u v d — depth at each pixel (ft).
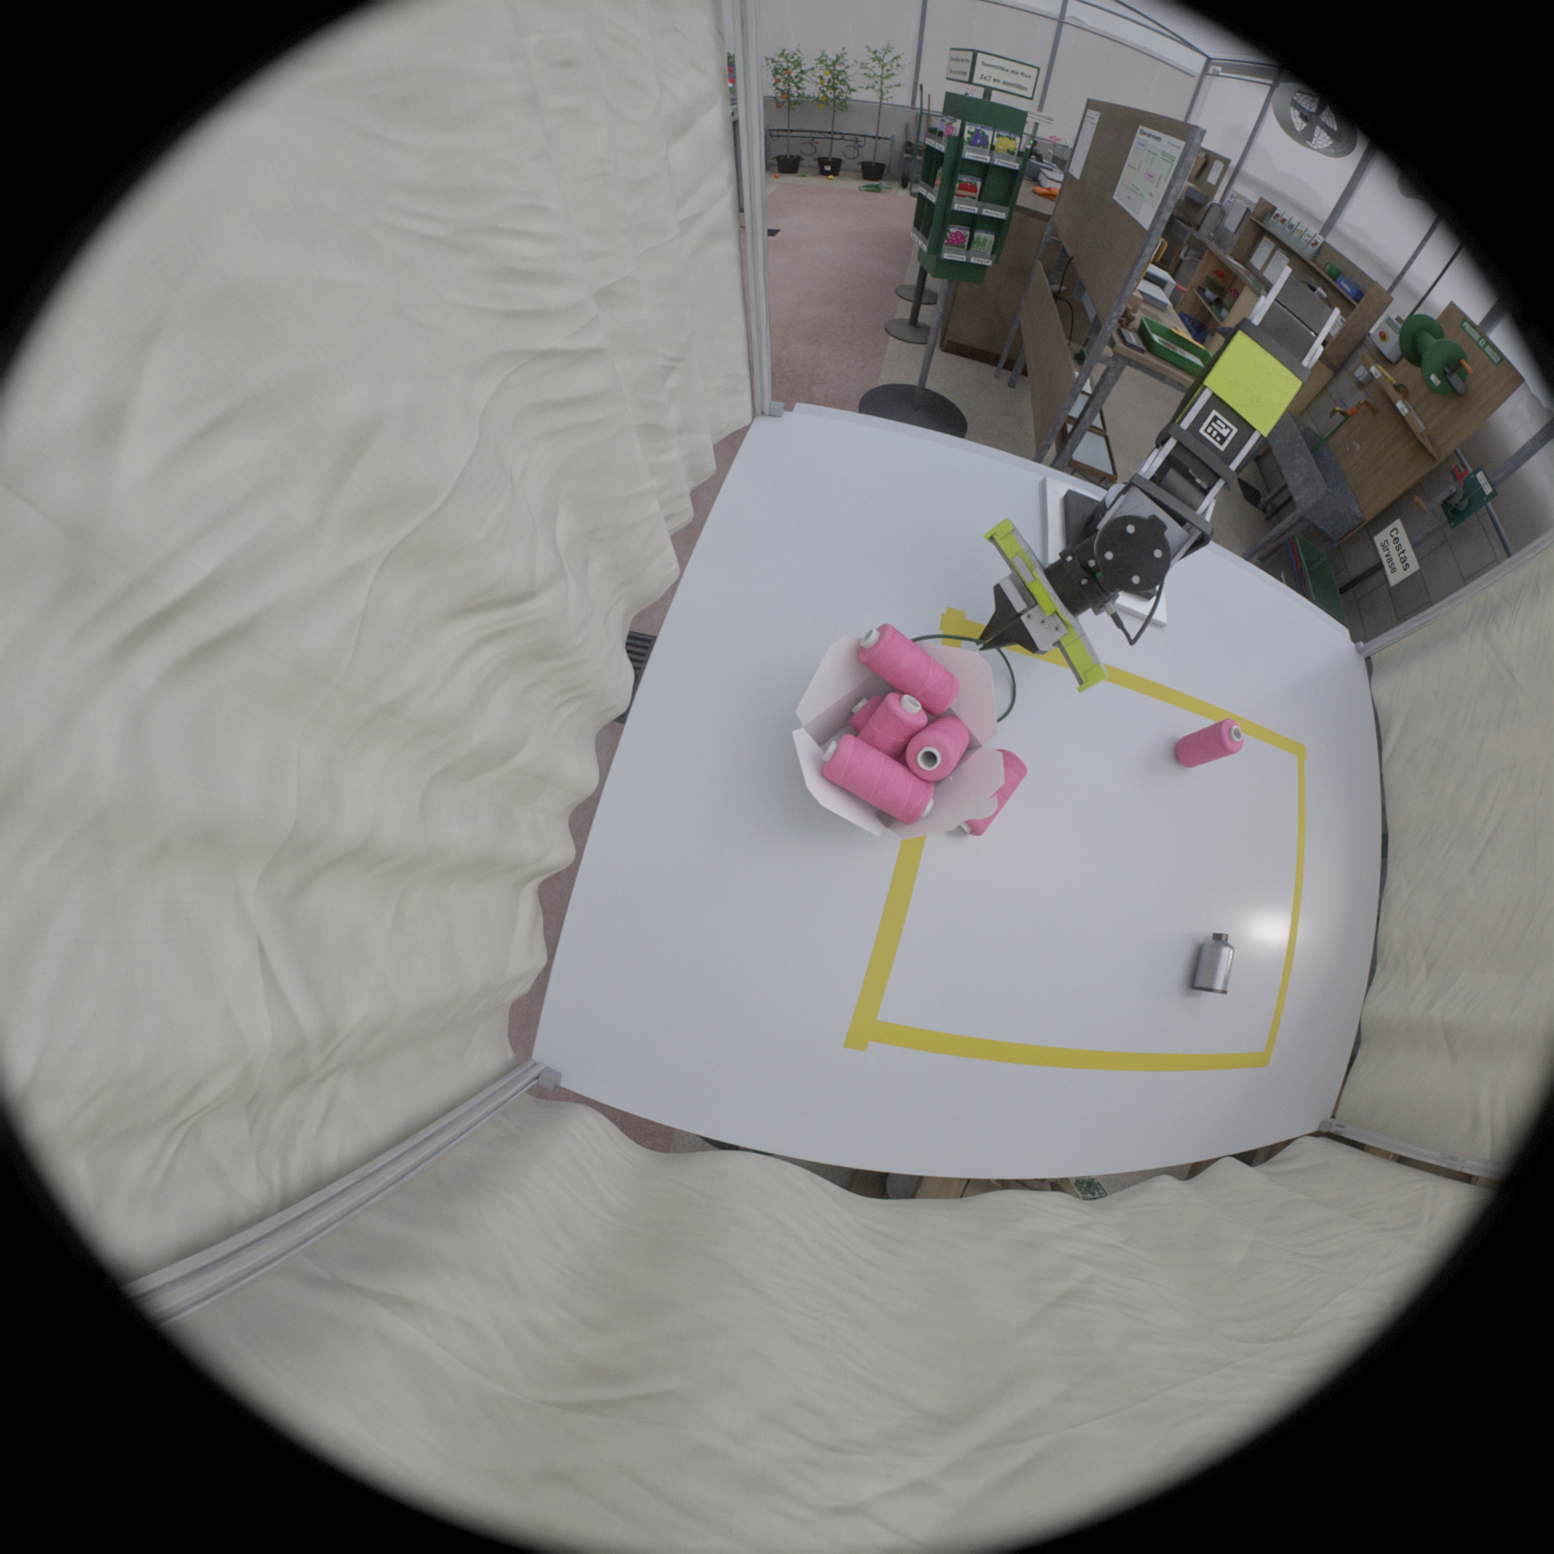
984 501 1.980
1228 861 1.547
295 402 0.346
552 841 1.472
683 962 1.533
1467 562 1.724
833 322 6.541
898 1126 1.365
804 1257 0.853
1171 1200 1.003
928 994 1.488
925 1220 1.136
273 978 0.492
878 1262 0.911
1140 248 1.673
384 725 0.728
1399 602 3.054
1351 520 3.432
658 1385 0.362
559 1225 0.799
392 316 0.401
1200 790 1.629
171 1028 0.265
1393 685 1.536
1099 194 2.004
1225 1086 1.280
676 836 1.640
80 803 0.183
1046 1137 1.313
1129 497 1.026
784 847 1.625
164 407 0.180
